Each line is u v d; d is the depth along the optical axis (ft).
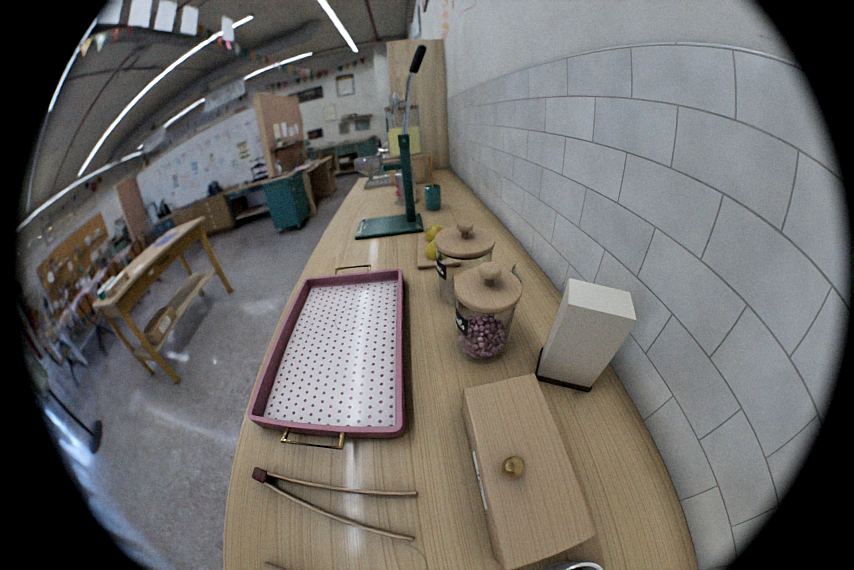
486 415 0.736
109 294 1.879
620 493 0.472
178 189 10.830
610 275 1.007
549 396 0.938
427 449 0.798
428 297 1.579
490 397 0.794
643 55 0.442
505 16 1.282
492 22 1.524
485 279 0.998
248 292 6.600
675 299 0.611
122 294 2.145
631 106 0.633
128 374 2.948
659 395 0.637
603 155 0.906
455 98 3.429
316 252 2.192
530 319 1.352
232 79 12.001
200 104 13.413
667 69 0.375
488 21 1.585
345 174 20.554
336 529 0.487
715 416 0.322
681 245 0.569
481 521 0.530
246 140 10.714
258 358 4.485
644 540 0.236
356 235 2.337
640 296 0.808
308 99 17.162
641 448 0.597
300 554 0.356
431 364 1.155
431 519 0.552
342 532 0.481
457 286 1.023
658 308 0.701
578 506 0.401
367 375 1.085
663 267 0.669
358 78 17.002
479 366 1.125
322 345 1.241
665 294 0.663
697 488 0.242
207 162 10.635
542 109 1.303
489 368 1.109
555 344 0.868
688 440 0.407
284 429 0.794
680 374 0.547
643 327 0.786
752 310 0.261
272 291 6.602
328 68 15.884
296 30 8.728
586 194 1.108
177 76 6.086
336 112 18.491
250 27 6.070
